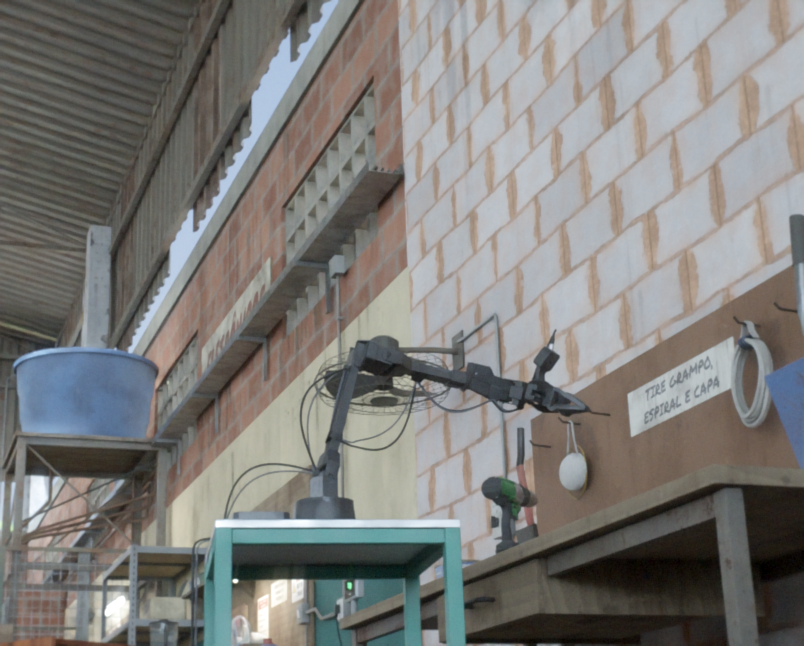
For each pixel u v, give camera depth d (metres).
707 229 3.664
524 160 4.794
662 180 3.903
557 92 4.588
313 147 7.397
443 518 5.234
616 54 4.220
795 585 3.196
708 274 3.643
